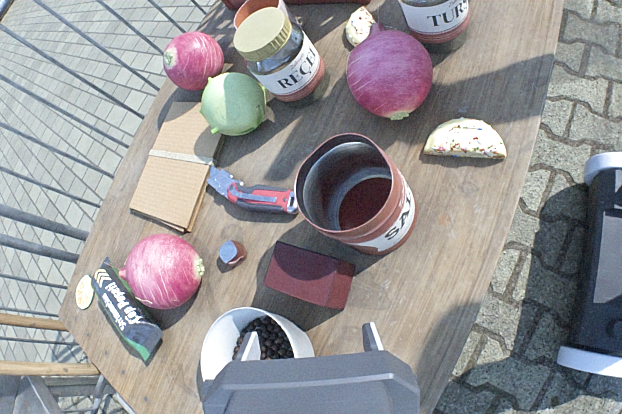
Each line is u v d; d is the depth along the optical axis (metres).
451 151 0.377
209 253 0.482
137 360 0.479
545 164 1.061
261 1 0.514
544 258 0.979
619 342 0.659
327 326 0.384
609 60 1.046
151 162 0.580
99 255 0.588
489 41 0.409
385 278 0.376
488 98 0.388
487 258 0.338
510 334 0.954
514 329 0.954
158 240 0.421
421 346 0.338
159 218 0.529
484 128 0.366
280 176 0.473
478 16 0.426
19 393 0.500
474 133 0.367
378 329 0.361
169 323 0.475
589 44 1.094
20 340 0.996
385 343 0.353
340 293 0.366
